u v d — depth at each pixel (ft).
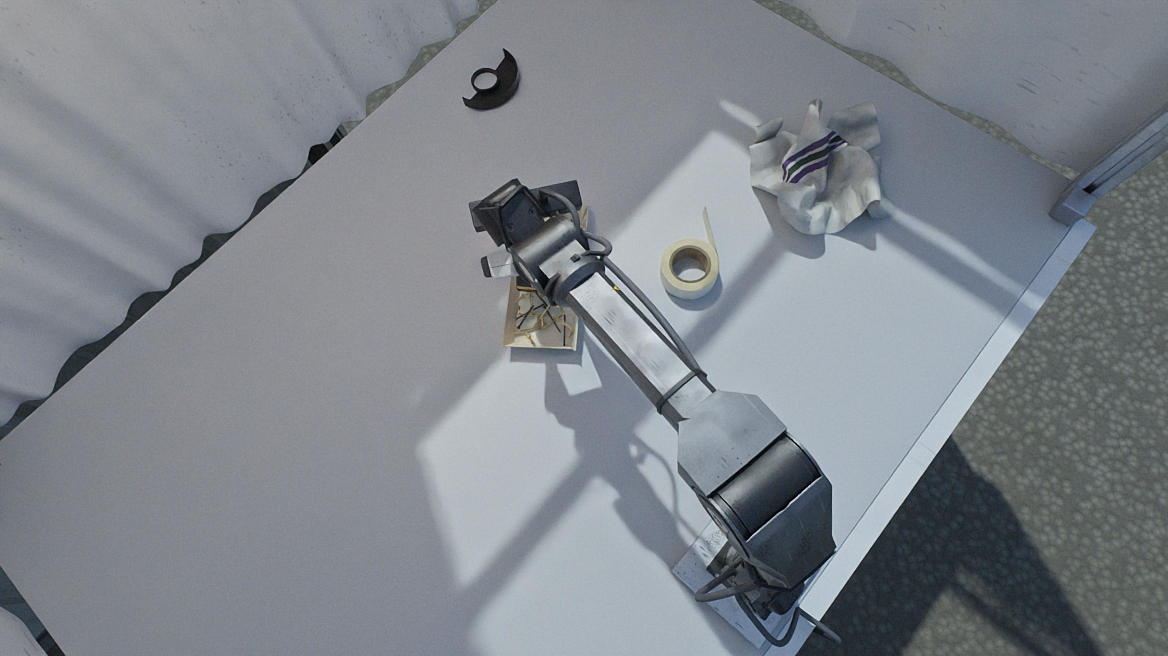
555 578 2.789
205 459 3.070
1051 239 3.177
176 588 2.877
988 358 3.006
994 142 3.381
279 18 2.972
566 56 3.756
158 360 3.260
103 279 3.166
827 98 3.541
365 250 3.401
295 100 3.310
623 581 2.768
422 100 3.713
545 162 3.517
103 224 2.945
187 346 3.277
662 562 2.784
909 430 2.908
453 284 3.301
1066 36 2.849
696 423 1.545
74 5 2.337
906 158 3.383
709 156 3.464
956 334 3.045
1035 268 3.131
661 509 2.859
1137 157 2.839
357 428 3.074
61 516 3.021
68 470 3.094
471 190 3.486
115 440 3.131
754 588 1.697
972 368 2.995
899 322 3.082
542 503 2.900
